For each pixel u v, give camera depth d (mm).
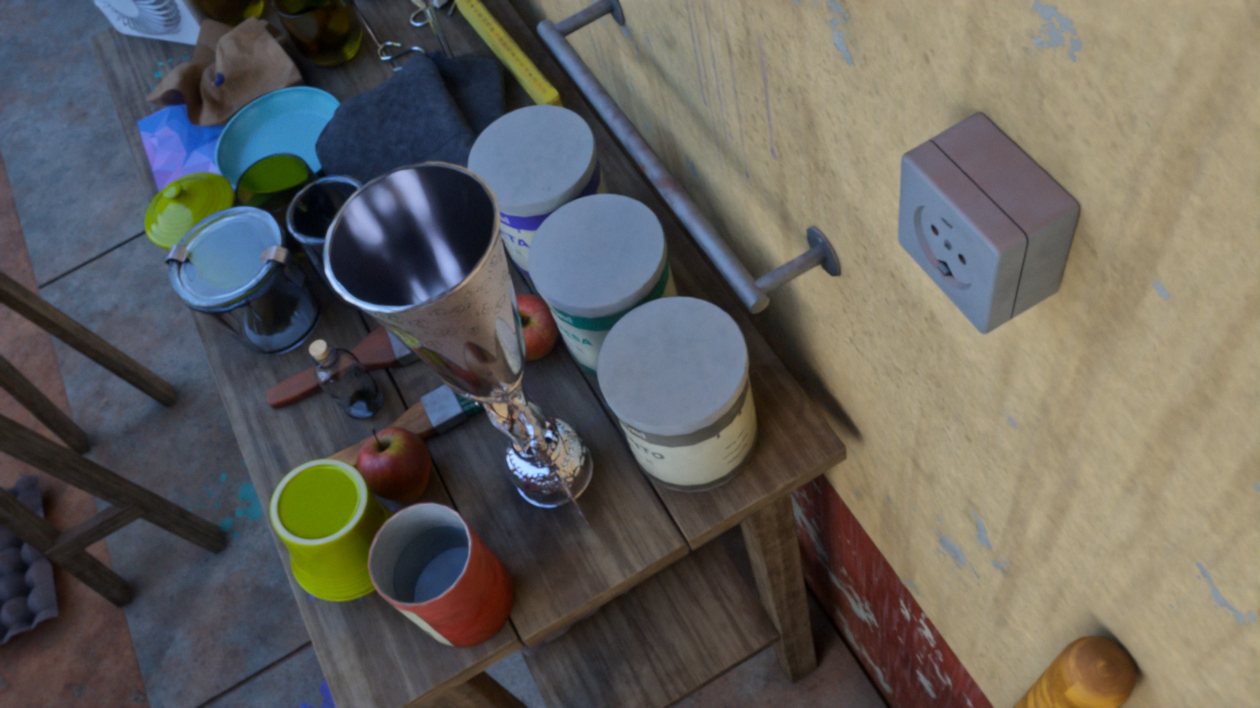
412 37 1228
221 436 1957
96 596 1848
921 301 627
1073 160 412
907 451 806
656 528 874
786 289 878
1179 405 434
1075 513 584
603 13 897
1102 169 398
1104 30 357
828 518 1217
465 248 707
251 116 1183
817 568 1469
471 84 1140
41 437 1498
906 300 647
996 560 749
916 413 741
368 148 1085
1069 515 593
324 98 1172
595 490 901
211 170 1175
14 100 2557
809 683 1548
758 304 723
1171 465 465
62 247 2279
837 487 1090
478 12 1177
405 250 695
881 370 762
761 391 918
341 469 824
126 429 2006
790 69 624
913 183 455
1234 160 333
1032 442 587
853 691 1531
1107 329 454
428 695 847
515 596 867
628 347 812
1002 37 413
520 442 790
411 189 667
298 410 998
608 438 923
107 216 2300
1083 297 458
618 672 1345
